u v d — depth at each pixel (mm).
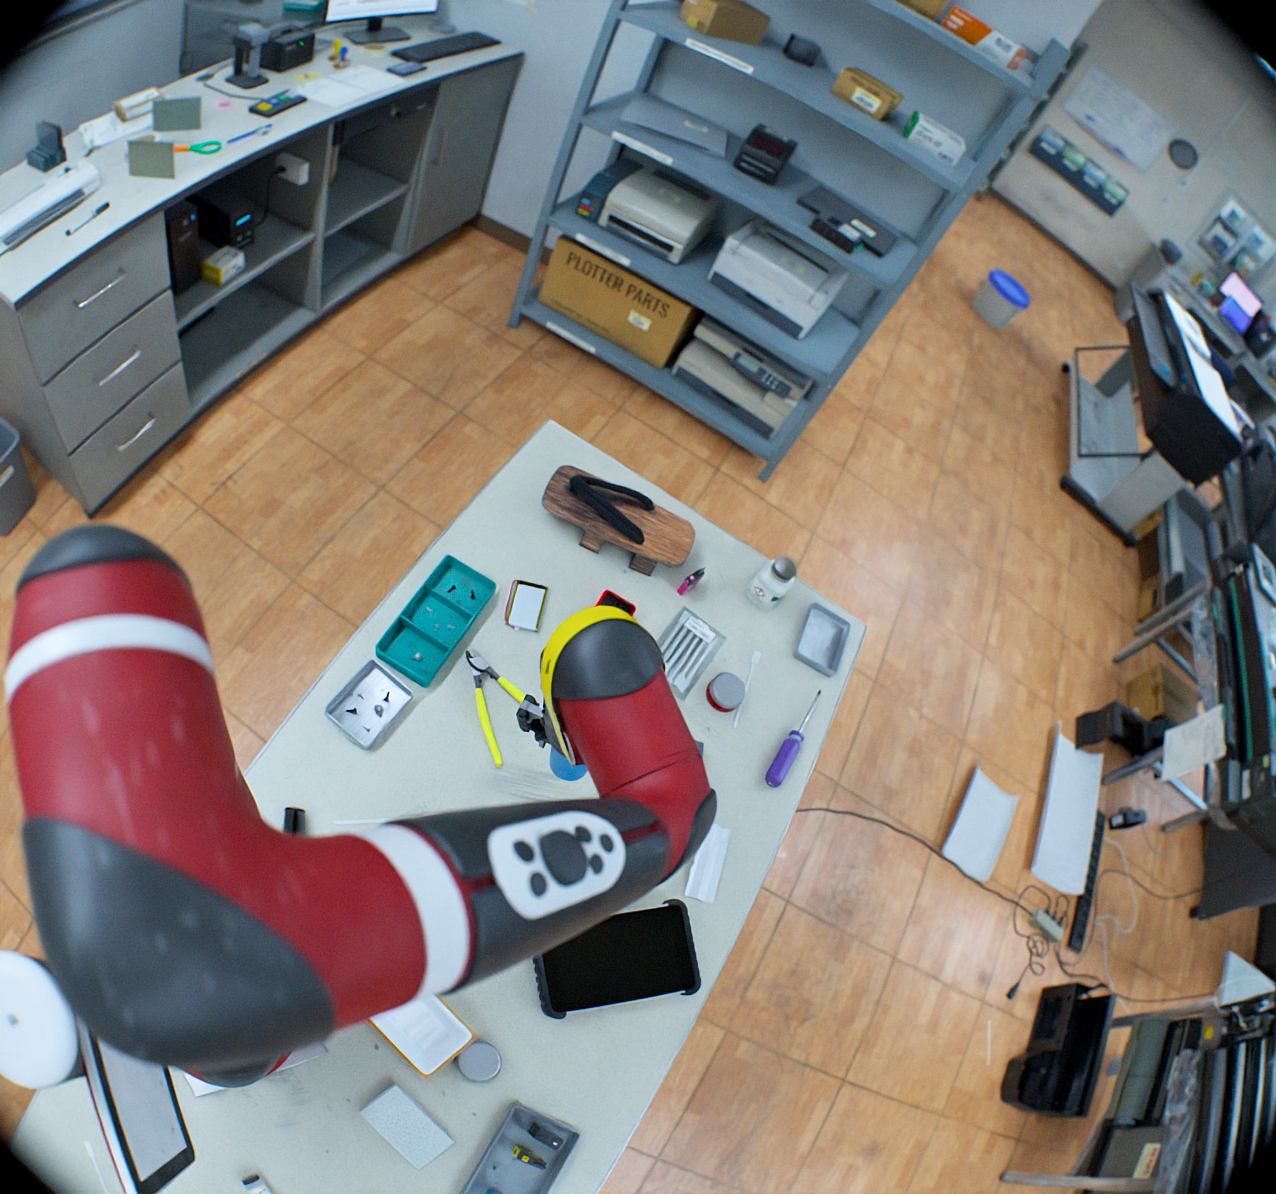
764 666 1272
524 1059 855
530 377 2527
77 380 1355
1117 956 2137
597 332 2555
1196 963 2235
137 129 1350
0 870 1247
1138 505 3140
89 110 2070
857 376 3155
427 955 289
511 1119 803
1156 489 3019
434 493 2183
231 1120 678
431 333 2494
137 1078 339
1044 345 4161
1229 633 2133
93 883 185
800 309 2159
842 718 2253
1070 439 3650
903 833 2119
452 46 1951
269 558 1914
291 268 2132
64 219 1146
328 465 2112
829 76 1738
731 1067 1640
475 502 1248
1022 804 2321
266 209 1834
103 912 182
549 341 2645
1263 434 2768
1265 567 2161
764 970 1798
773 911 1888
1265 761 1661
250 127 1468
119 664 228
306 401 2196
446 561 1166
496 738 1068
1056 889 2197
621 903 431
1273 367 4550
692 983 943
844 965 1864
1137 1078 1421
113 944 179
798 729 1216
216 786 243
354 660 1052
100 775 205
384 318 2465
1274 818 1627
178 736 235
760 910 1879
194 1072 482
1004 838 2166
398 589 1129
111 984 175
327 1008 237
